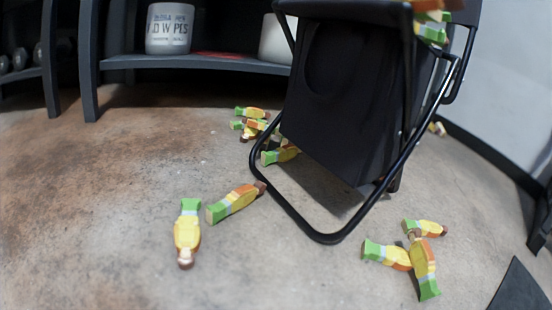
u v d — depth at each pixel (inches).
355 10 8.35
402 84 10.09
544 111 20.21
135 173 15.33
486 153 37.26
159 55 26.48
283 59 31.45
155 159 17.57
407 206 17.42
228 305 8.39
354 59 10.44
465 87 42.10
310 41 13.47
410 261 11.03
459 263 11.28
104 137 18.93
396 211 16.60
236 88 44.44
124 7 30.54
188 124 25.02
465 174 26.58
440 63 35.17
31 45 23.47
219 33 40.47
